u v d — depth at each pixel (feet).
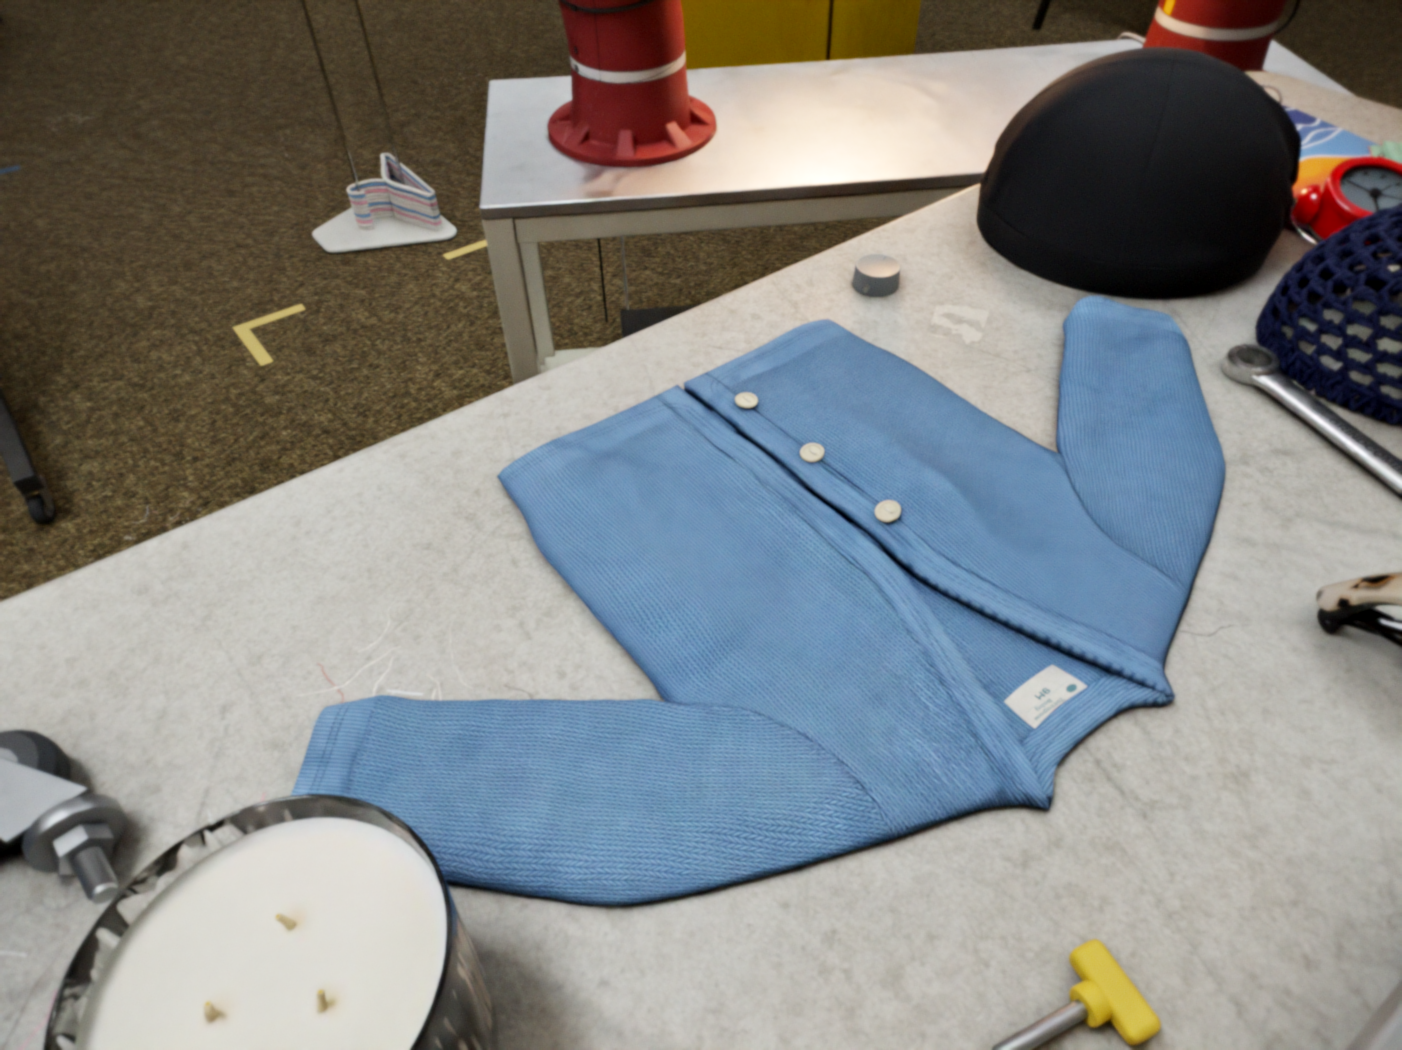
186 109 8.728
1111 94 1.989
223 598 1.538
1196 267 2.037
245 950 0.908
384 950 0.905
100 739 1.361
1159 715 1.366
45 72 9.301
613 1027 1.089
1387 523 1.623
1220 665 1.425
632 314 4.934
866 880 1.202
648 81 3.608
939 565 1.518
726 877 1.189
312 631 1.489
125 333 6.291
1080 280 2.113
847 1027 1.086
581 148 3.740
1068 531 1.577
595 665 1.436
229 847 0.977
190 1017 0.869
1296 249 2.234
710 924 1.167
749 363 1.899
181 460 5.420
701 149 3.797
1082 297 2.112
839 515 1.590
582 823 1.226
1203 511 1.617
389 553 1.602
